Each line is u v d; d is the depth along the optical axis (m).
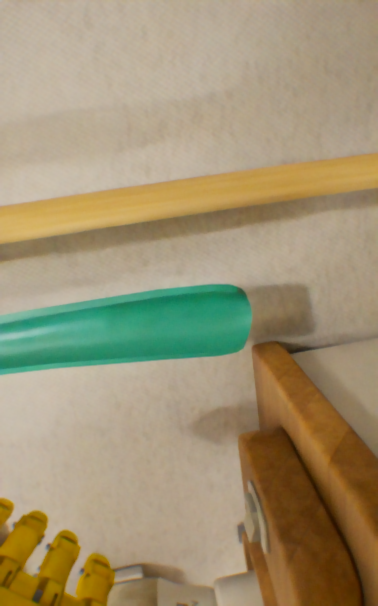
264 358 0.311
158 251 0.307
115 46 0.261
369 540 0.158
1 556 0.157
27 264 0.297
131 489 0.373
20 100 0.263
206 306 0.265
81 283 0.307
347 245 0.327
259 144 0.293
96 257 0.302
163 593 0.251
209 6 0.261
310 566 0.178
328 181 0.246
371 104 0.295
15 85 0.260
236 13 0.264
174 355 0.265
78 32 0.256
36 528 0.192
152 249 0.306
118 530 0.386
